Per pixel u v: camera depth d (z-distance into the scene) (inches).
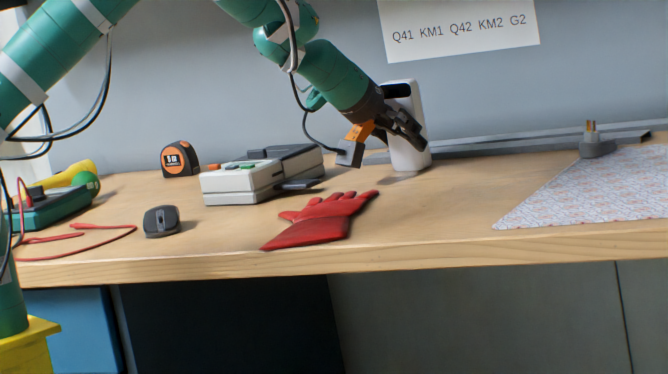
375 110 100.21
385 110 100.67
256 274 89.86
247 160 106.99
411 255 84.30
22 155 89.25
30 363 89.24
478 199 91.22
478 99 109.62
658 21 101.64
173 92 122.77
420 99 103.04
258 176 103.05
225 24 118.64
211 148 122.34
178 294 103.24
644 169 89.90
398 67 112.14
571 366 112.87
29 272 98.79
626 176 89.04
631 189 85.63
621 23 102.93
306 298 116.74
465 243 82.43
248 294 110.22
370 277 119.55
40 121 130.46
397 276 118.30
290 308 114.77
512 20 106.75
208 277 91.67
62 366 101.23
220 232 96.53
